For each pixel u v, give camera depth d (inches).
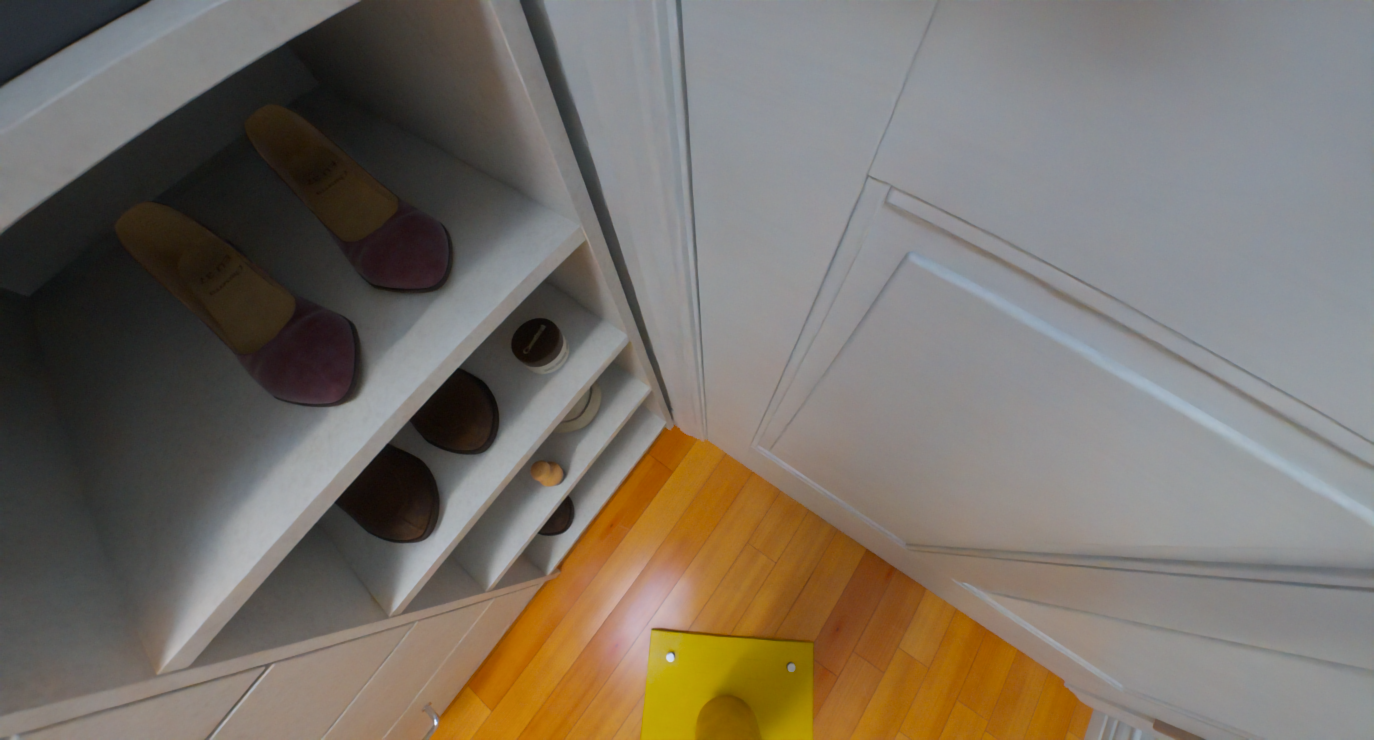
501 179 13.57
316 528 16.26
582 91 8.22
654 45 6.60
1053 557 13.41
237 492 9.38
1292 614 7.52
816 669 30.32
